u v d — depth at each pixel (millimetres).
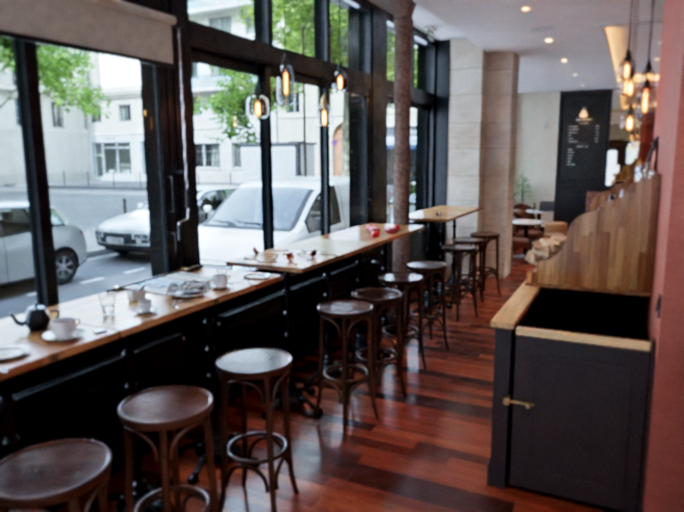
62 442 2124
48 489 1825
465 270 8613
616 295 5848
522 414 3099
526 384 3065
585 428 2964
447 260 8714
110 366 3226
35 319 2393
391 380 4818
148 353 3480
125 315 2651
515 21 6331
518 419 3113
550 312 4698
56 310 2470
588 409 2943
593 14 6041
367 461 3543
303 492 3221
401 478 3353
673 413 2633
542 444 3075
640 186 3528
